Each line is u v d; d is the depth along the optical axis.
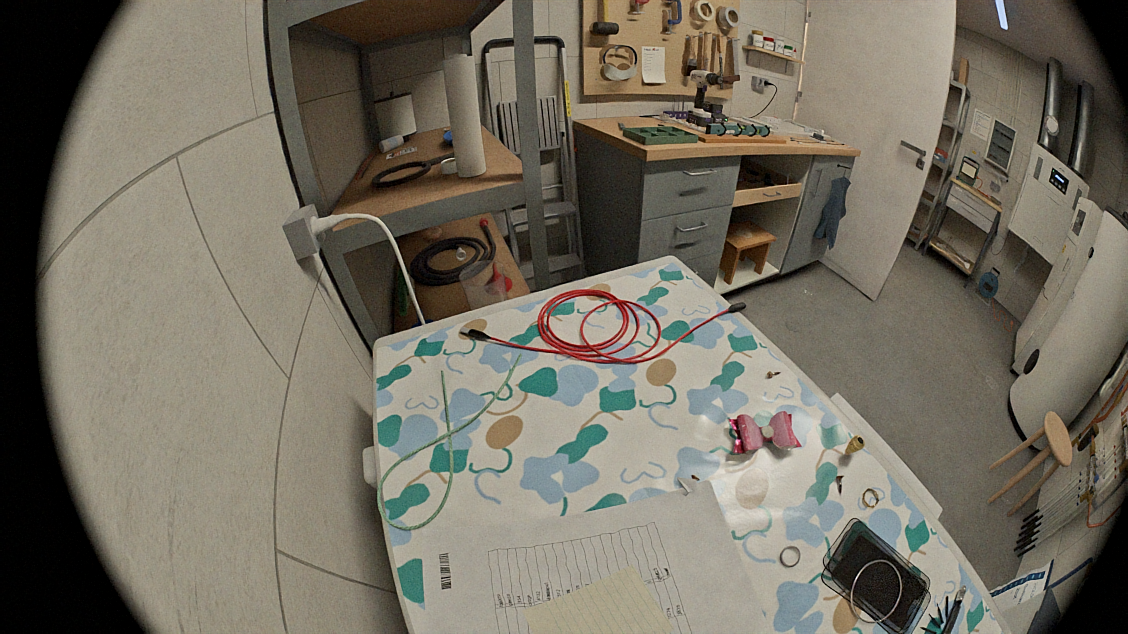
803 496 0.270
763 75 1.690
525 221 1.461
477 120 0.580
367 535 0.339
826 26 1.422
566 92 1.287
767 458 0.310
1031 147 1.003
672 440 0.334
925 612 0.125
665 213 1.229
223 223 0.213
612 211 1.381
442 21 0.807
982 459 0.855
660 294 0.523
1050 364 0.673
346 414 0.447
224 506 0.121
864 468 0.281
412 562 0.220
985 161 1.663
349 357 0.538
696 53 1.419
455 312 0.958
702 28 1.338
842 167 1.594
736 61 1.482
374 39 0.791
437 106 1.150
